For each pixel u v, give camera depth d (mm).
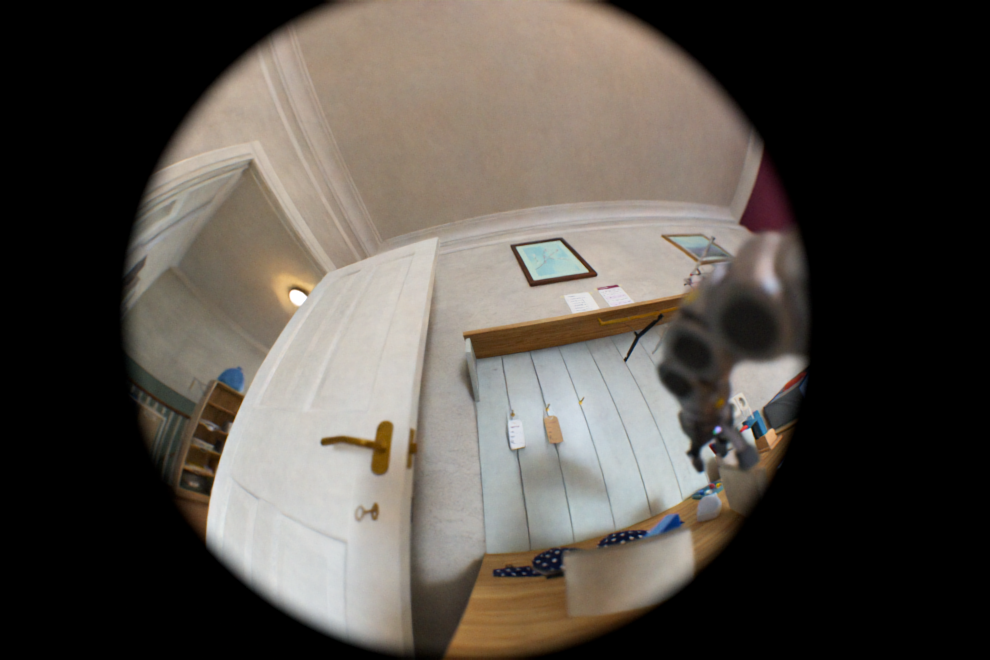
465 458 524
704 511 143
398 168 1204
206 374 1705
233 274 1644
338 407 418
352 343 561
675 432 390
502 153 1163
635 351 611
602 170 1201
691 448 165
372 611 110
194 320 1615
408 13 395
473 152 1157
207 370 1736
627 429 453
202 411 1043
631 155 1066
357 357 513
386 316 617
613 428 469
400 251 972
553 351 700
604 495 357
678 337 128
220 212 1076
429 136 1057
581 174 1247
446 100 883
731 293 67
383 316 617
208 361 1782
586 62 612
